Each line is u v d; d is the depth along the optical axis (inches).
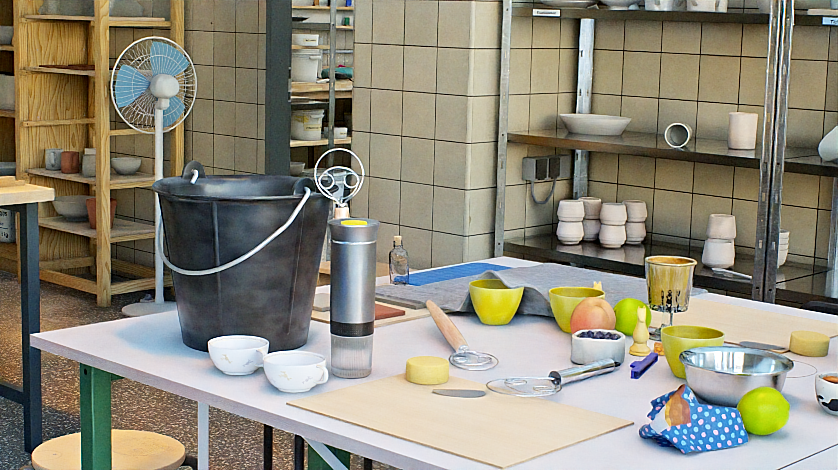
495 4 182.09
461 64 181.38
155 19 252.23
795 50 173.60
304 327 93.81
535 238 188.66
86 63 274.24
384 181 192.94
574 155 198.22
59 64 269.93
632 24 189.63
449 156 184.33
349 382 85.54
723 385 81.06
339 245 85.02
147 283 256.00
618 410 80.98
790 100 174.75
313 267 92.89
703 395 82.31
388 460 72.77
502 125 183.28
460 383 85.37
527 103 189.29
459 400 81.64
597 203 187.40
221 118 250.96
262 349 86.20
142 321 100.36
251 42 243.41
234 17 245.87
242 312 90.52
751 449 74.24
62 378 201.92
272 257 89.91
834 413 80.86
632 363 90.60
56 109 270.73
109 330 97.33
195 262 90.28
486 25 181.37
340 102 364.78
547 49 190.93
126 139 271.28
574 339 91.25
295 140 331.51
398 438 74.64
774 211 157.51
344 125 363.57
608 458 72.17
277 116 243.13
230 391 82.83
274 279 90.45
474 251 185.30
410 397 82.00
